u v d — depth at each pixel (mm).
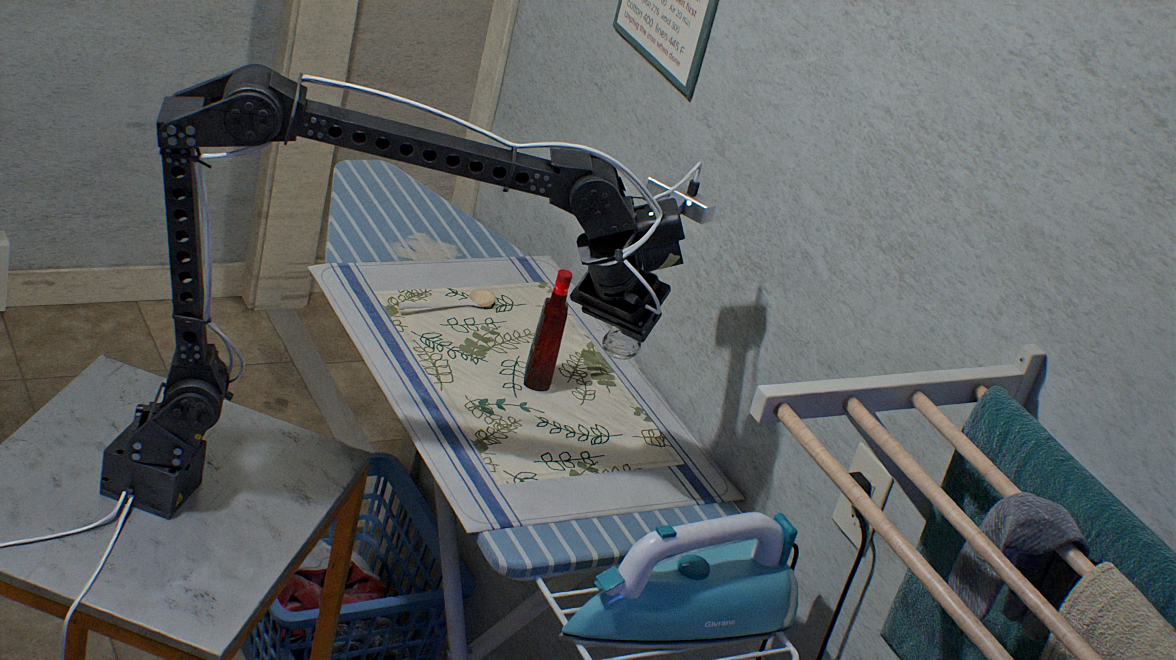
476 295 2548
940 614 1800
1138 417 1674
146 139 3807
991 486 1720
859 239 2044
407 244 2654
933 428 1942
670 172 2410
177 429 2074
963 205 1880
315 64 3799
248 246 4060
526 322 2529
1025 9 1782
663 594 1990
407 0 3898
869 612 2062
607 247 2009
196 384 2058
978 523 1740
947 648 1796
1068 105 1735
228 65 3795
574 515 2154
